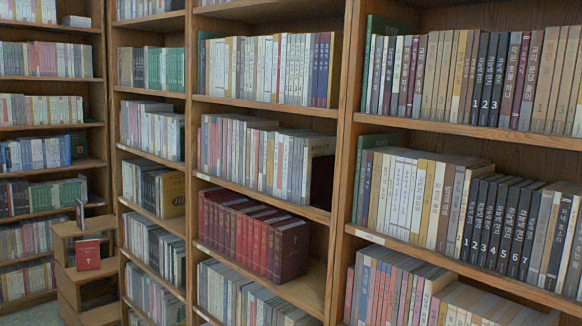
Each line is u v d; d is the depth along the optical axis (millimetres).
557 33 728
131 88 1964
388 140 1149
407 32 1121
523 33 772
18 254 2741
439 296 966
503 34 793
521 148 1035
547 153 994
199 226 1690
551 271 775
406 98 959
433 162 926
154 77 1835
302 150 1218
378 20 1019
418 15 1183
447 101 889
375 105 1020
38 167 2737
